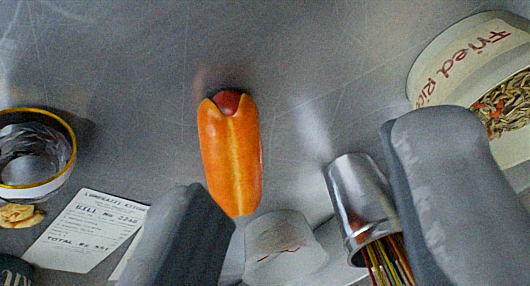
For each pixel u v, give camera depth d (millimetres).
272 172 323
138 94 227
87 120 234
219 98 222
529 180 274
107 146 256
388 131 52
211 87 235
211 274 65
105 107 229
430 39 243
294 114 271
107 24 189
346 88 262
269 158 306
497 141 275
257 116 233
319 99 265
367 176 302
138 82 220
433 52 239
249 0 195
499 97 231
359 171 307
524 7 239
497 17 225
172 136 262
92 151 256
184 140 267
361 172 305
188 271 61
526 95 239
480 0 227
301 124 282
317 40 224
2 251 328
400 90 276
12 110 207
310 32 219
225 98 221
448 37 234
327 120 284
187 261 62
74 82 211
